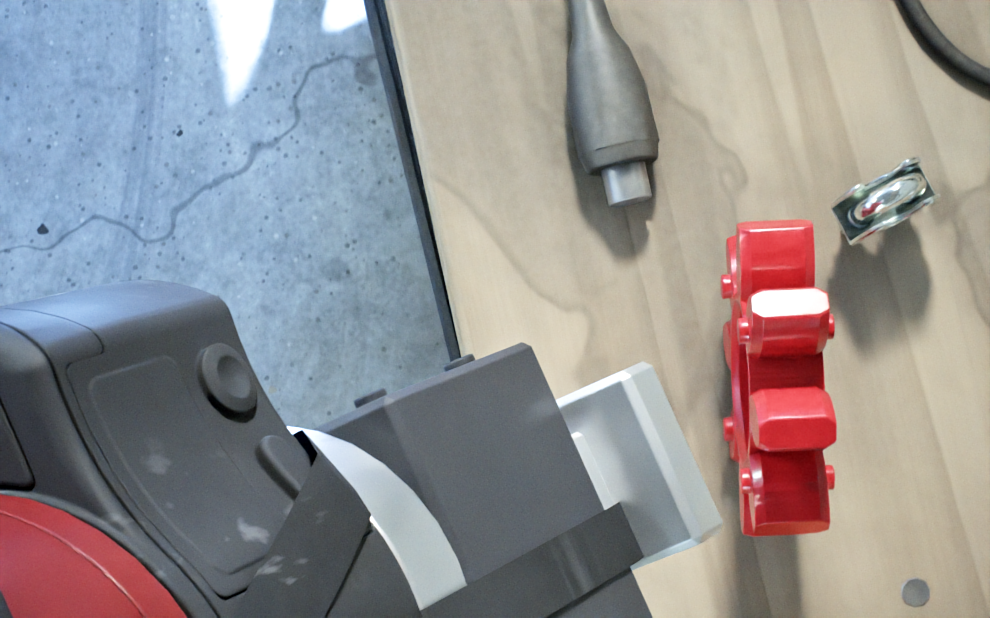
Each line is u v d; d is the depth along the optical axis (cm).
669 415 45.5
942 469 63.8
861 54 64.9
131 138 153.8
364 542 38.1
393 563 38.3
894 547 63.6
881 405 64.0
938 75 64.9
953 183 64.6
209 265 153.0
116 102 154.1
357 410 41.3
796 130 64.7
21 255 153.1
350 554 37.3
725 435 62.3
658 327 64.2
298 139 153.8
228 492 36.8
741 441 61.4
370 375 152.3
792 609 63.4
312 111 154.0
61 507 35.1
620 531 44.8
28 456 35.3
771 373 58.0
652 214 64.5
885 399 64.0
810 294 56.8
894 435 63.9
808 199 64.5
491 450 42.6
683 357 64.1
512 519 42.3
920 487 63.8
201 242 153.2
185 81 154.2
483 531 41.5
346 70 154.3
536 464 43.6
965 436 63.9
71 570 33.3
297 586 36.0
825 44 64.9
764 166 64.6
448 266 64.4
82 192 153.5
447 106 64.8
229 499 36.7
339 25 154.6
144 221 153.3
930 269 64.3
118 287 39.1
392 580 38.1
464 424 42.2
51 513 34.7
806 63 64.9
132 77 154.2
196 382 37.8
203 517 35.9
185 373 37.7
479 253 64.4
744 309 58.9
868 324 64.2
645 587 63.5
